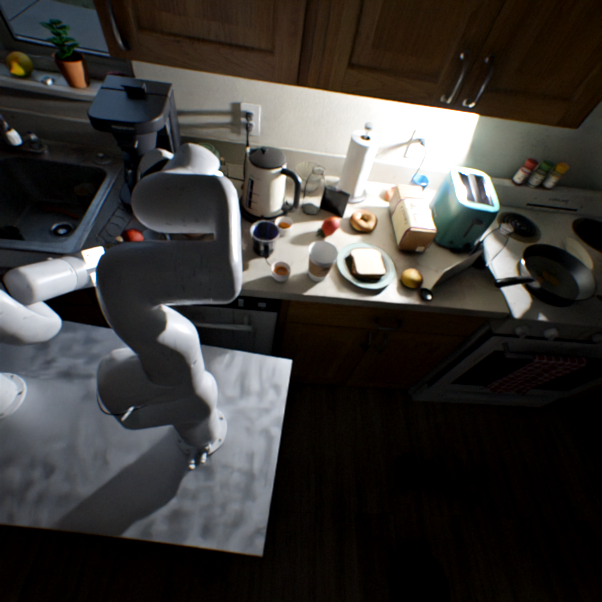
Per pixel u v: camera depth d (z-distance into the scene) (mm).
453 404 1912
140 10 738
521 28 758
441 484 1664
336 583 1393
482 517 1607
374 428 1775
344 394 1858
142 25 759
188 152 612
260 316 1230
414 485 1644
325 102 1201
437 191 1314
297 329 1292
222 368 965
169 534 736
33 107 1231
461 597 1428
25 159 1244
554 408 1986
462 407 1909
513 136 1295
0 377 796
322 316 1214
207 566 1367
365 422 1787
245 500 791
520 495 1687
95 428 833
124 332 407
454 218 1174
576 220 1498
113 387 497
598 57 805
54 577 1295
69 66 1111
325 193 1244
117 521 737
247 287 1053
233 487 803
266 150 1065
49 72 1202
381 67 819
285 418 1742
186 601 1303
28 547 1332
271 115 1241
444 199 1237
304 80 856
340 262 1143
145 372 510
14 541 1337
